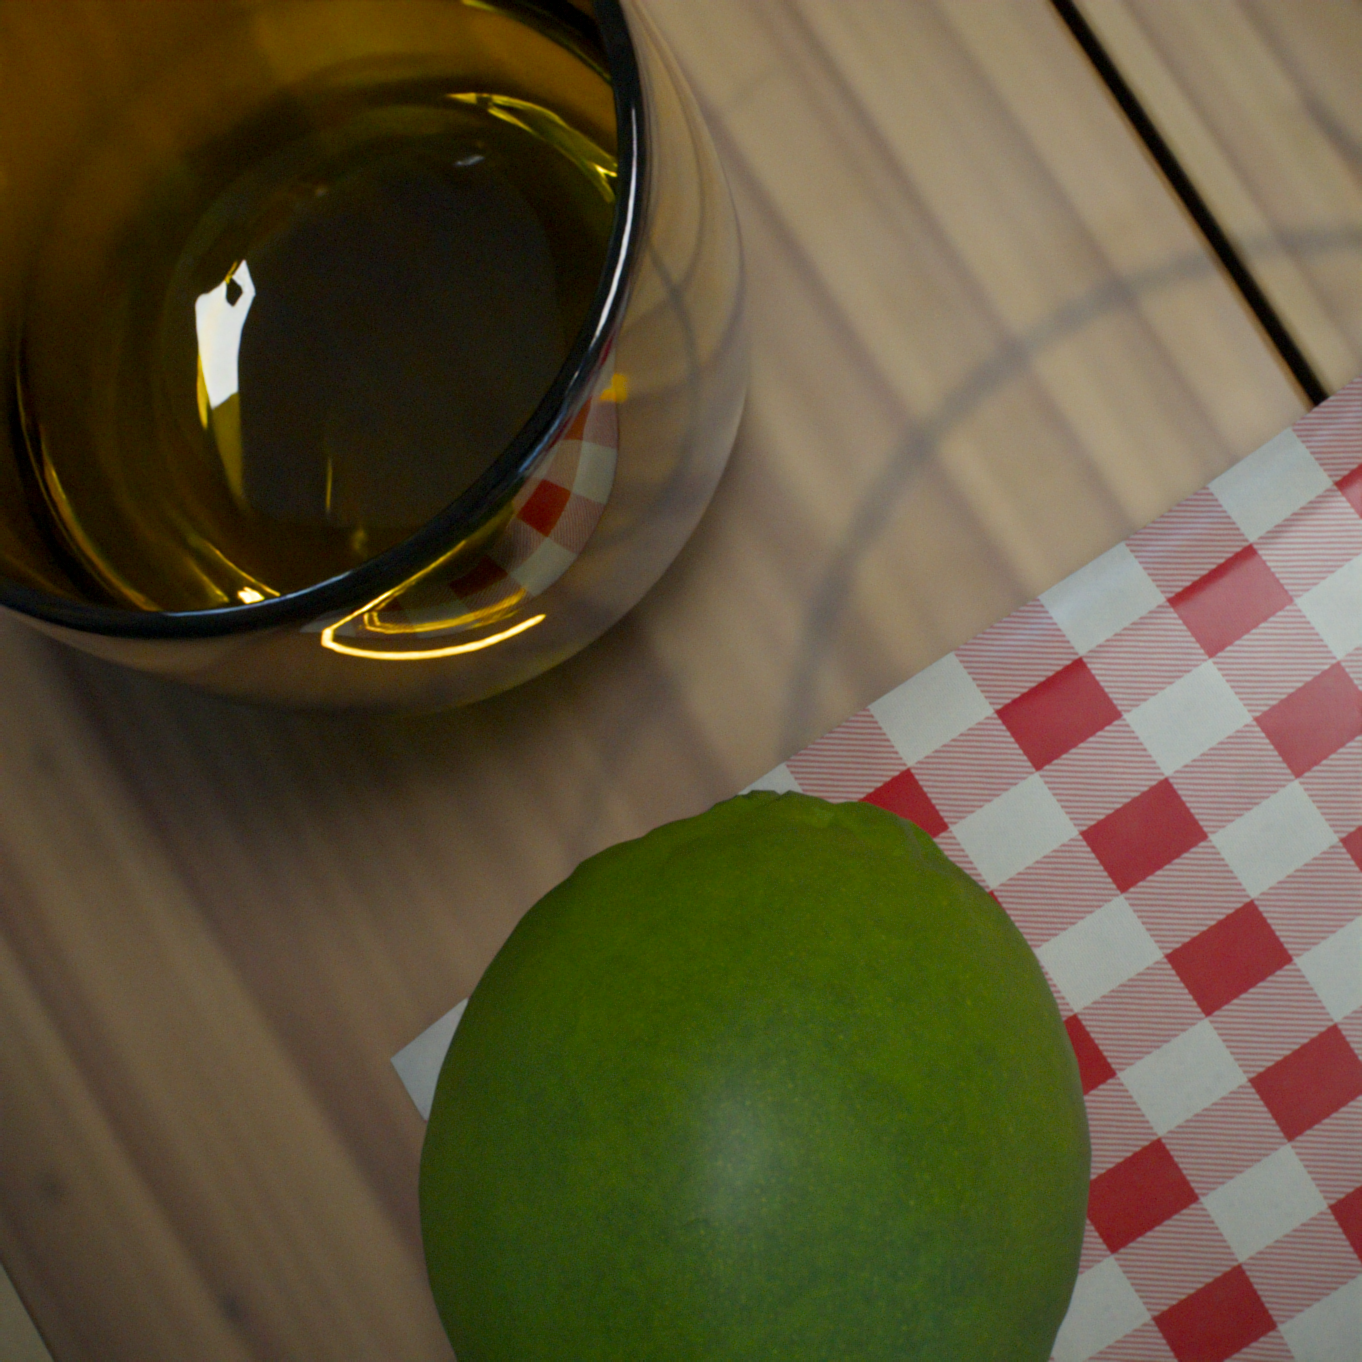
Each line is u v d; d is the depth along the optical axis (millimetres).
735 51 336
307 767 333
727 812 286
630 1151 259
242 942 332
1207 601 320
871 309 330
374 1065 329
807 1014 262
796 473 329
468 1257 269
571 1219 261
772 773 324
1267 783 317
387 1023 329
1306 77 326
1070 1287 279
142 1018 333
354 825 332
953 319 329
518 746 330
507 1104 268
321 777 333
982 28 332
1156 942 316
